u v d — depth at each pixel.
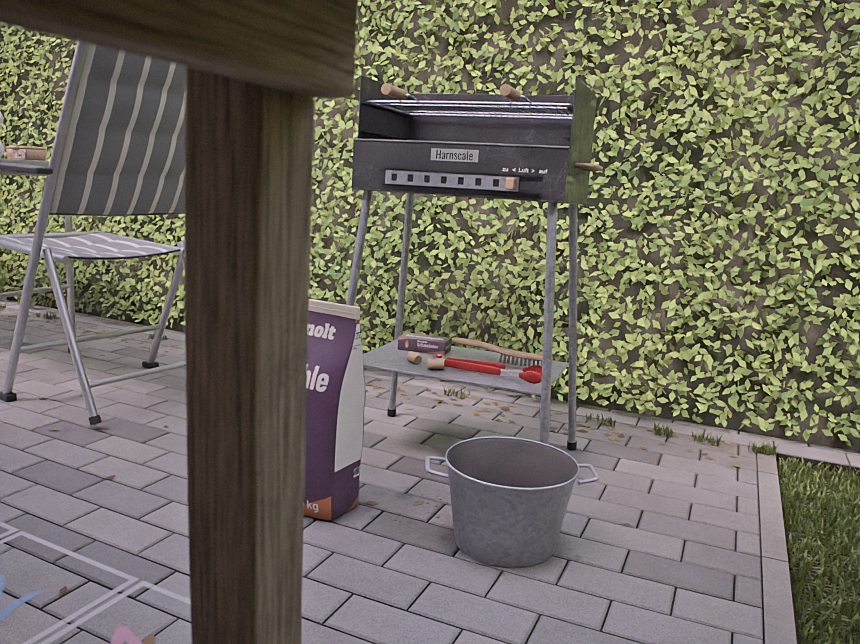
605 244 2.147
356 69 2.398
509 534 1.251
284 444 0.353
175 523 1.359
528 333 2.347
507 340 2.314
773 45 1.928
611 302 2.183
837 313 1.913
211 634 0.363
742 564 1.328
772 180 1.911
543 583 1.231
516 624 1.106
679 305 2.146
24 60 3.186
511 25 2.228
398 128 1.824
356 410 1.418
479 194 1.519
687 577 1.271
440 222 2.436
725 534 1.448
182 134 1.954
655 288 2.169
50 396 2.061
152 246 2.175
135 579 1.156
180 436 1.818
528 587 1.216
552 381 1.639
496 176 1.495
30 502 1.396
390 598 1.158
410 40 2.379
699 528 1.471
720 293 2.044
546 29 2.184
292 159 0.327
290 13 0.274
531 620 1.119
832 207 1.909
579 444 1.941
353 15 0.316
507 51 2.238
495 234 2.359
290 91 0.312
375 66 2.403
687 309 2.076
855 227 1.913
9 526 1.291
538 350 2.269
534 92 2.188
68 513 1.365
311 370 1.377
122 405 2.026
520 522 1.241
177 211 2.119
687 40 2.020
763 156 1.984
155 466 1.618
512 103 1.500
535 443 1.447
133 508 1.407
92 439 1.754
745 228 2.034
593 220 2.141
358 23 2.449
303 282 0.349
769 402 2.078
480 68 2.293
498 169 1.495
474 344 1.818
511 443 1.460
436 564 1.275
